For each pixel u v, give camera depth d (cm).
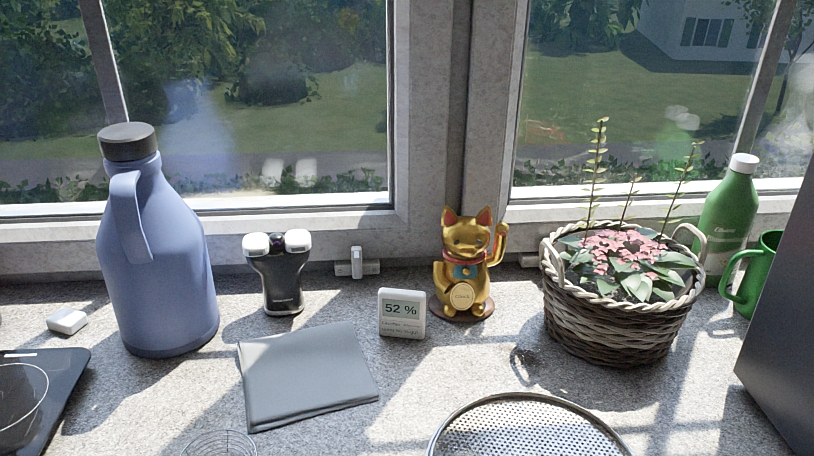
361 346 80.2
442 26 76.3
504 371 76.5
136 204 65.5
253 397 71.7
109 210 70.5
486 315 85.1
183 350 77.9
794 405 64.0
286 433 67.9
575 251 79.7
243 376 74.8
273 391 72.5
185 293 74.8
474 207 89.8
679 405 72.0
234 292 90.1
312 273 94.4
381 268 95.8
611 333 73.5
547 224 92.5
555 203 93.5
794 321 63.5
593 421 64.7
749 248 100.9
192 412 70.4
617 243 76.2
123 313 74.7
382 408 71.1
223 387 73.8
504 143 85.3
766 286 67.6
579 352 77.5
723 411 71.2
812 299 60.8
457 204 91.6
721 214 85.9
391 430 68.4
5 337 81.1
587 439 62.4
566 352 79.6
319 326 81.8
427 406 71.5
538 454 60.7
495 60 79.1
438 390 73.7
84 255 87.9
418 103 81.1
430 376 75.7
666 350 78.3
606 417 70.3
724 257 89.2
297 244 80.2
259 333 82.3
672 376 76.0
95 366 76.6
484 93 81.2
